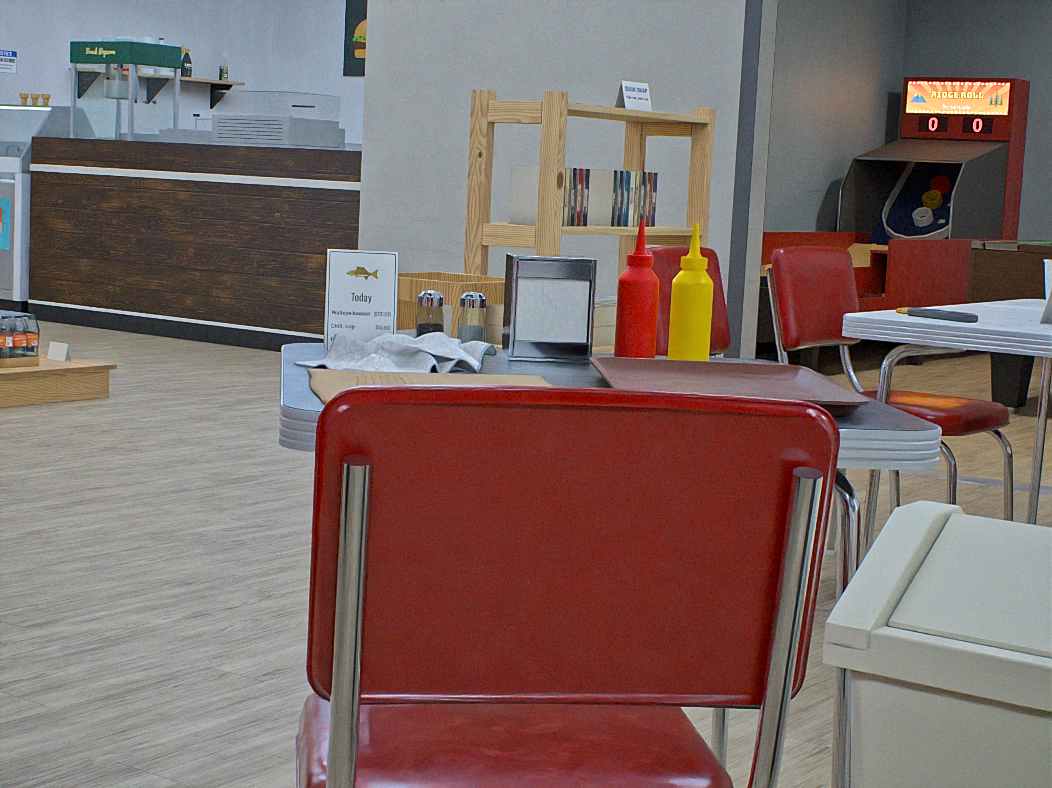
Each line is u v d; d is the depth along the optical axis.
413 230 7.846
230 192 9.849
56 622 3.954
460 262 7.713
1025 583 1.678
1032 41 11.699
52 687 3.477
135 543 4.792
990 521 1.761
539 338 2.601
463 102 7.646
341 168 9.387
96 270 10.500
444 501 1.392
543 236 5.271
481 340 2.618
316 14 15.145
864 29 11.677
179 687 3.518
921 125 11.854
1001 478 6.614
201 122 14.882
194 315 10.070
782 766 3.221
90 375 7.507
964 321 3.808
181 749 3.152
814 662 3.934
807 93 11.125
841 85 11.494
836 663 1.681
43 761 3.055
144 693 3.467
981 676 1.600
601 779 1.625
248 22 15.196
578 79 7.309
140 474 5.821
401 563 1.407
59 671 3.585
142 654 3.736
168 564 4.566
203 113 14.889
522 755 1.672
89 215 10.502
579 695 1.465
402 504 1.389
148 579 4.395
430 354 2.438
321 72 15.158
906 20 12.179
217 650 3.794
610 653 1.455
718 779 1.658
